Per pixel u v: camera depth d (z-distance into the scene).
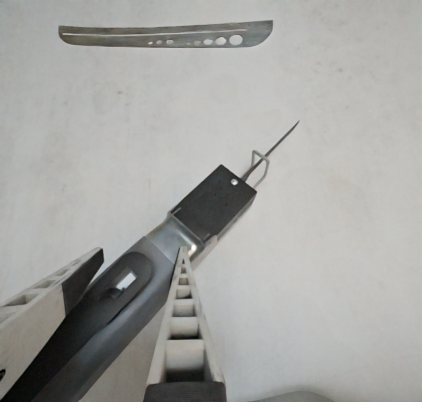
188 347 0.073
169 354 0.073
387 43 0.280
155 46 0.309
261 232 0.229
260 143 0.258
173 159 0.261
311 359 0.196
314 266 0.216
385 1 0.295
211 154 0.259
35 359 0.129
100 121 0.283
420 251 0.214
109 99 0.292
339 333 0.200
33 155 0.276
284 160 0.249
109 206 0.250
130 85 0.295
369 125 0.253
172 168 0.257
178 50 0.306
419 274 0.209
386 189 0.232
